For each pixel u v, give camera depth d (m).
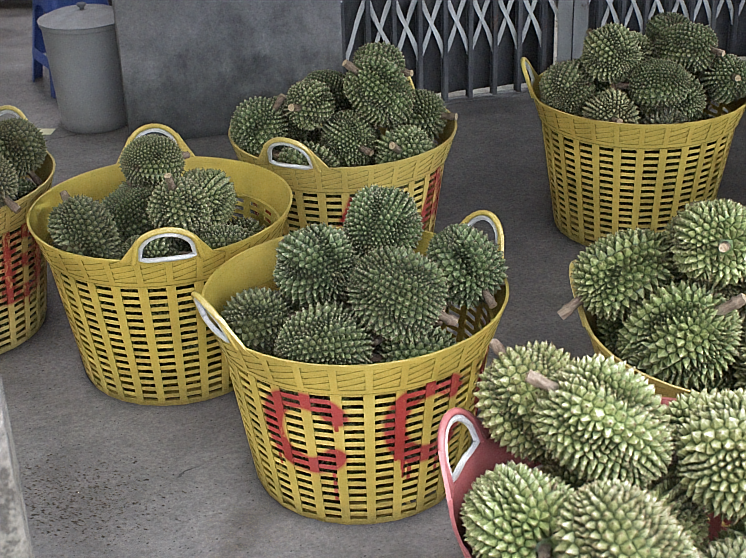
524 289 3.916
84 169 4.957
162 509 2.965
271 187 3.564
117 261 3.079
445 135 3.976
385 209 3.008
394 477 2.814
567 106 4.015
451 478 2.195
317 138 4.068
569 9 5.493
